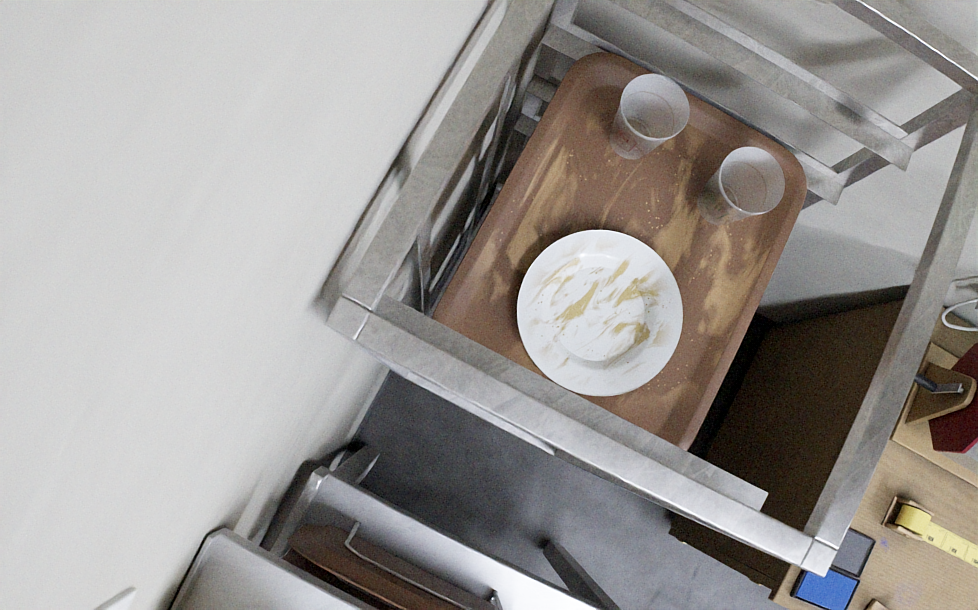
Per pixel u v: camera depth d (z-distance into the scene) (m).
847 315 1.612
